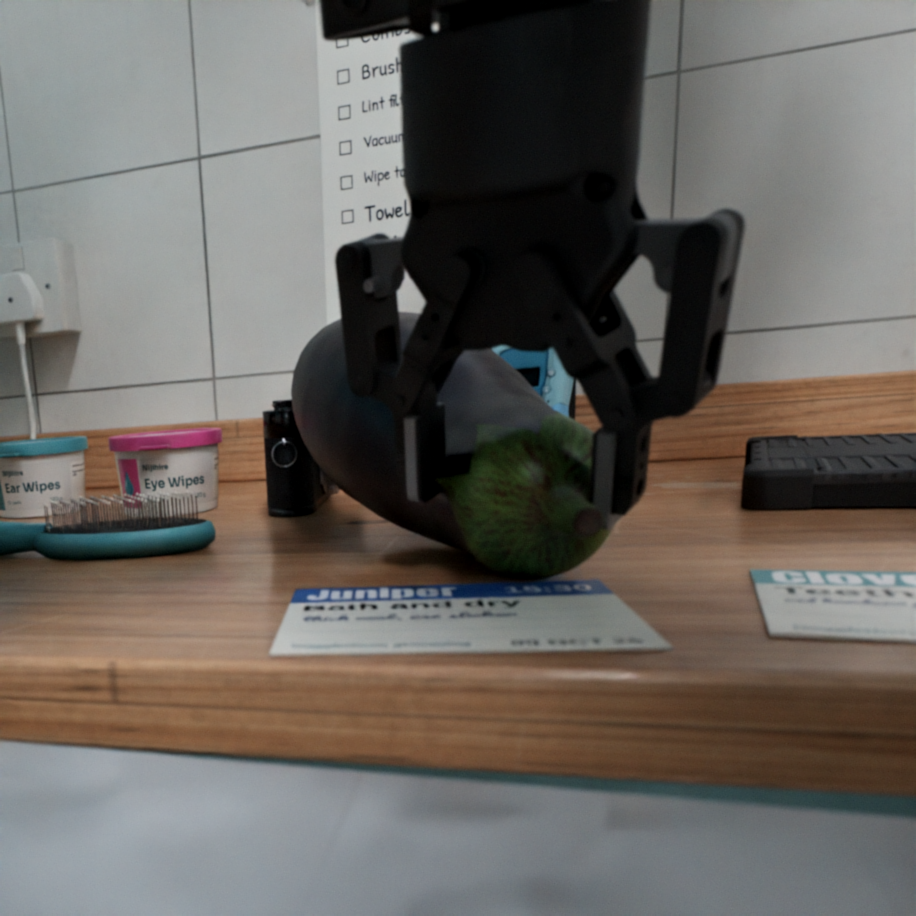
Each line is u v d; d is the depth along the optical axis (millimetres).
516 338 322
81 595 420
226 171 840
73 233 904
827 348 722
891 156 679
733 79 699
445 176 288
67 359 940
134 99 851
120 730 318
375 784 242
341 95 790
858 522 439
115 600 403
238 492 798
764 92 695
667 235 282
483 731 275
